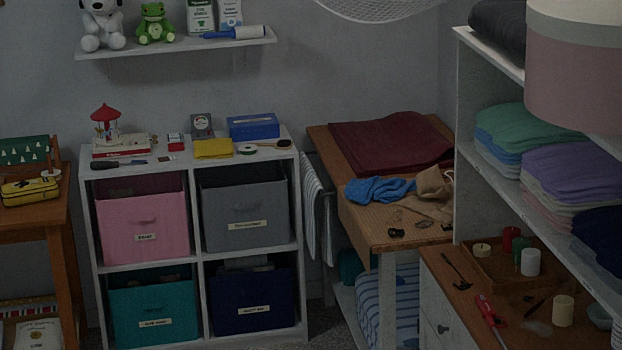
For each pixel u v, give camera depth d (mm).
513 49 2278
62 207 3348
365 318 3478
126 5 3590
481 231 2873
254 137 3696
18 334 3627
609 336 2398
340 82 3859
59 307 3432
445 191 3104
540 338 2403
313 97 3862
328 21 3755
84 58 3435
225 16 3586
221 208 3608
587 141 2379
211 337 3821
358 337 3557
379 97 3914
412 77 3908
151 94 3736
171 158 3559
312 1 3713
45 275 3941
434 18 3830
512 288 2611
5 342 3667
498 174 2525
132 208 3543
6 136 3694
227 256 3673
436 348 2810
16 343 3582
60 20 3566
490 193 2830
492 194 2832
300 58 3791
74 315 3829
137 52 3461
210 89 3771
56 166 3632
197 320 3783
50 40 3587
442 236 2936
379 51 3840
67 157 3770
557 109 1892
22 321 3774
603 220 2068
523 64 2292
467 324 2482
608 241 1990
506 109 2614
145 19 3538
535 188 2276
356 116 3927
